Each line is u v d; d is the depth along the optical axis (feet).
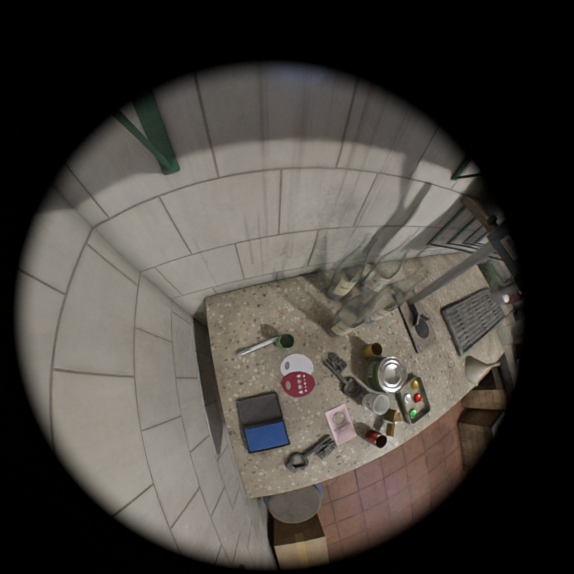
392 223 1.183
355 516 2.452
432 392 1.234
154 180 0.546
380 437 1.083
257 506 1.808
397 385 1.128
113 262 0.762
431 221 1.181
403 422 1.160
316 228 1.143
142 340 0.949
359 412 1.235
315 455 1.117
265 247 1.230
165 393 1.035
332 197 0.890
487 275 2.495
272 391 1.333
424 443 3.048
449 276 0.996
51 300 0.362
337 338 1.487
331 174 0.733
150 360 0.982
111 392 0.581
